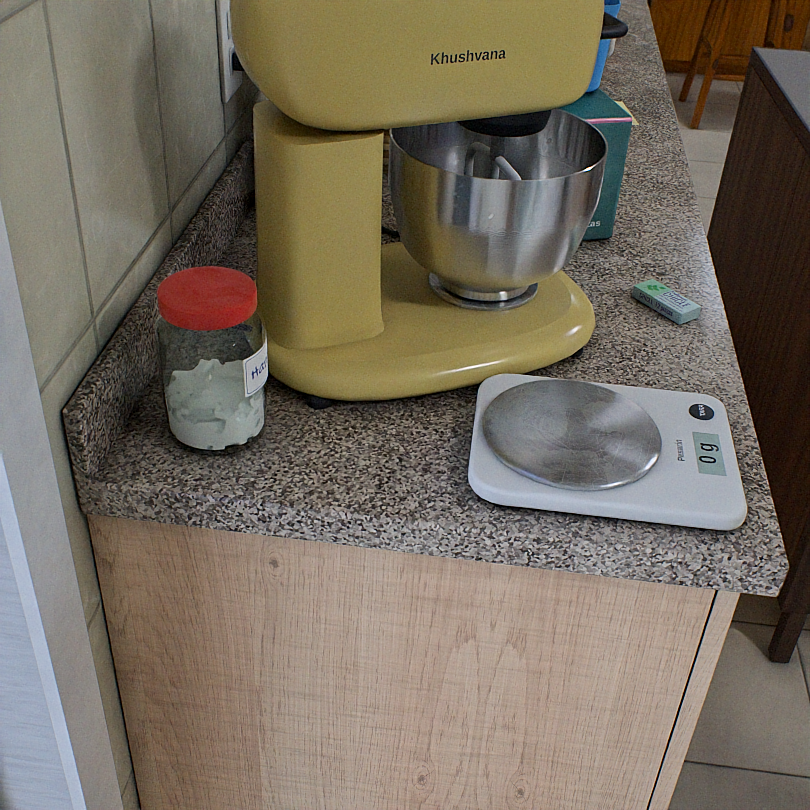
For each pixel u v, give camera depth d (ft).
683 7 14.464
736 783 5.444
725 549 2.585
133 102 2.820
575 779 3.202
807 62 7.174
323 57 2.534
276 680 3.102
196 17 3.279
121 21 2.674
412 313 3.217
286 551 2.779
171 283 2.647
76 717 2.848
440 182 2.889
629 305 3.563
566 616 2.790
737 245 7.385
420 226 3.025
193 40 3.275
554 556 2.624
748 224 7.149
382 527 2.639
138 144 2.893
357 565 2.776
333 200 2.795
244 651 3.042
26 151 2.229
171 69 3.098
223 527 2.710
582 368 3.227
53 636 2.623
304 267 2.883
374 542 2.674
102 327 2.776
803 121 6.192
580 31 2.778
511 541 2.612
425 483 2.740
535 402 2.918
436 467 2.797
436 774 3.276
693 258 3.874
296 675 3.077
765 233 6.739
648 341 3.376
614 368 3.236
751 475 2.831
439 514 2.643
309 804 3.462
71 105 2.429
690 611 2.722
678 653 2.820
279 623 2.951
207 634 3.018
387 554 2.738
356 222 2.862
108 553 2.870
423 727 3.146
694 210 4.224
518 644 2.878
